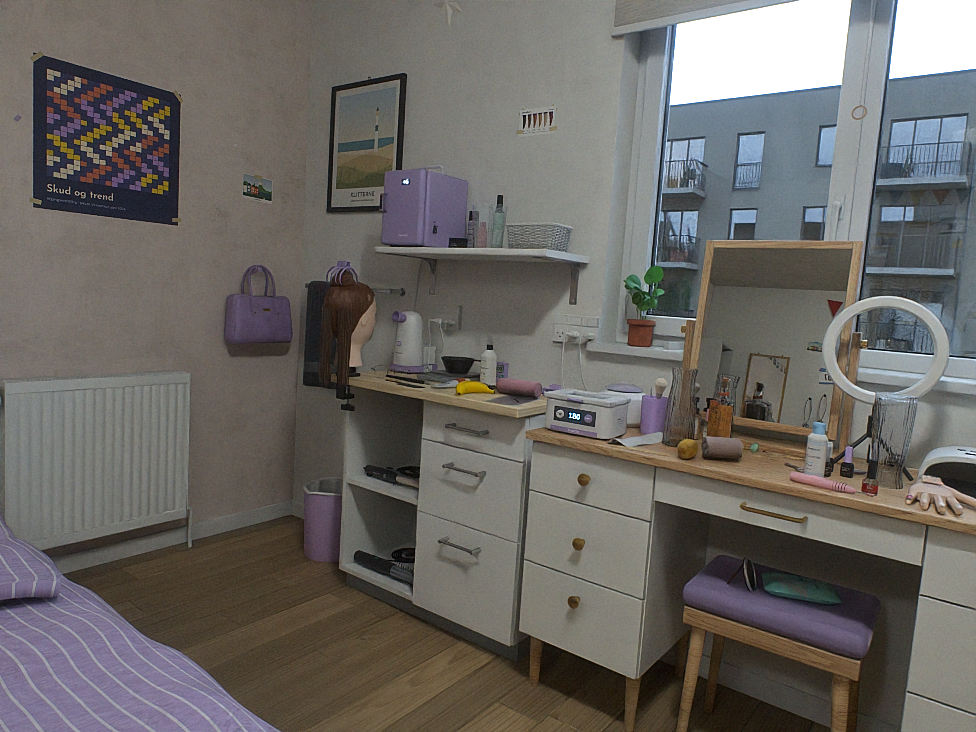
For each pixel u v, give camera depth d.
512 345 2.447
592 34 2.208
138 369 2.603
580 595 1.786
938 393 1.676
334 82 2.969
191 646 2.038
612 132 2.179
